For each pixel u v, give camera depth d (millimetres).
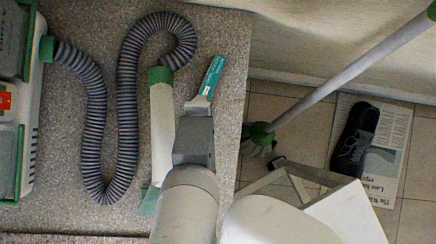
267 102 1844
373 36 981
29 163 830
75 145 907
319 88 1077
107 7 876
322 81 1726
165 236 589
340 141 1873
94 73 850
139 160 924
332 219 1141
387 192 1944
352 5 782
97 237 927
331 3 788
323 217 1138
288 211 573
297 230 554
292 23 967
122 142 889
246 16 907
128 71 868
